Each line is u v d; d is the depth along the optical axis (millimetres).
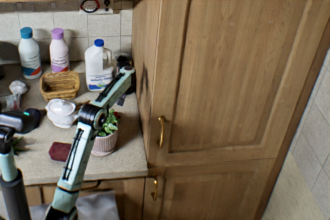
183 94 1292
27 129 879
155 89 1260
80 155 1118
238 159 1514
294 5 1134
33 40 1720
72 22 1792
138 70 1635
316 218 1345
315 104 1332
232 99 1325
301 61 1259
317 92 1318
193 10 1112
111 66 1733
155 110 1313
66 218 1084
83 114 1146
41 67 1868
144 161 1459
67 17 1775
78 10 1760
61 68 1788
